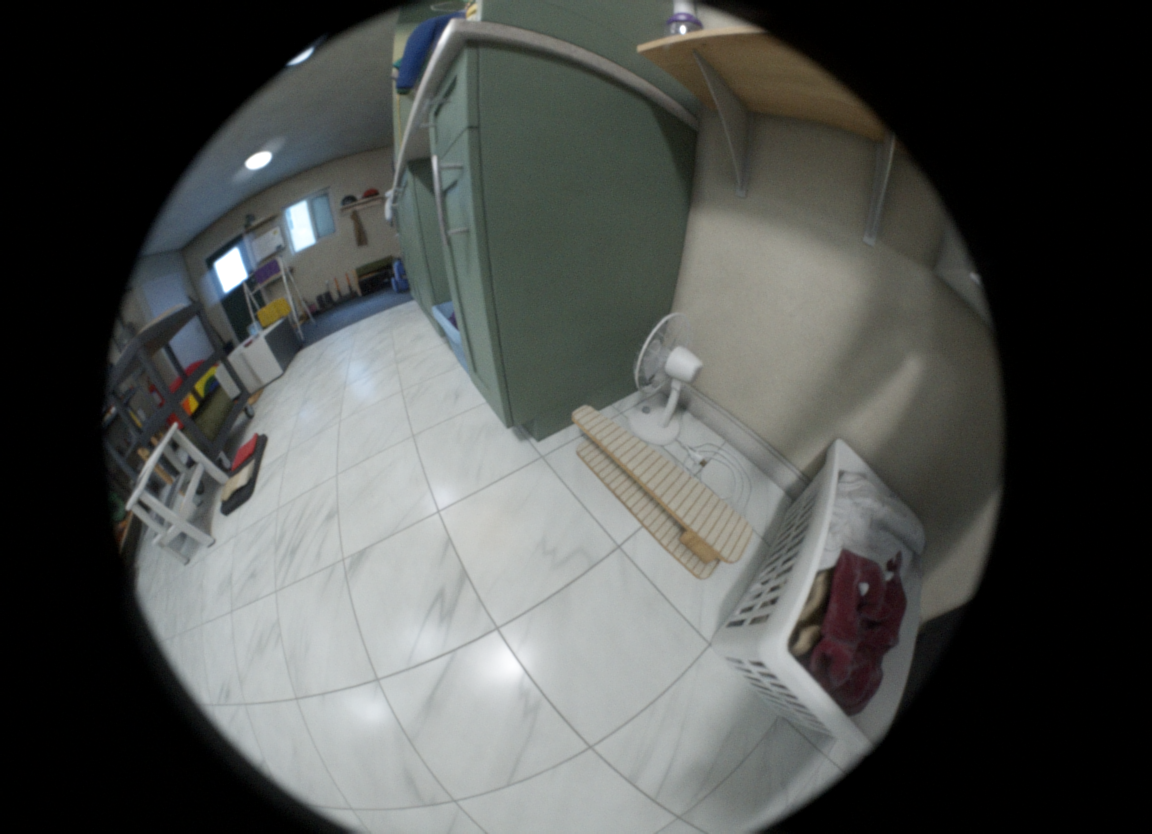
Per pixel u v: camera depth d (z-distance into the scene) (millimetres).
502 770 149
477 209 251
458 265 414
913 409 152
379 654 285
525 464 637
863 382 263
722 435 689
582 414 594
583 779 137
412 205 550
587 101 165
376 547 454
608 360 646
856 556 166
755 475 588
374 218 2340
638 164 294
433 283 803
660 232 446
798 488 489
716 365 624
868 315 201
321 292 2518
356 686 217
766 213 286
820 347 338
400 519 512
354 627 311
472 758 162
